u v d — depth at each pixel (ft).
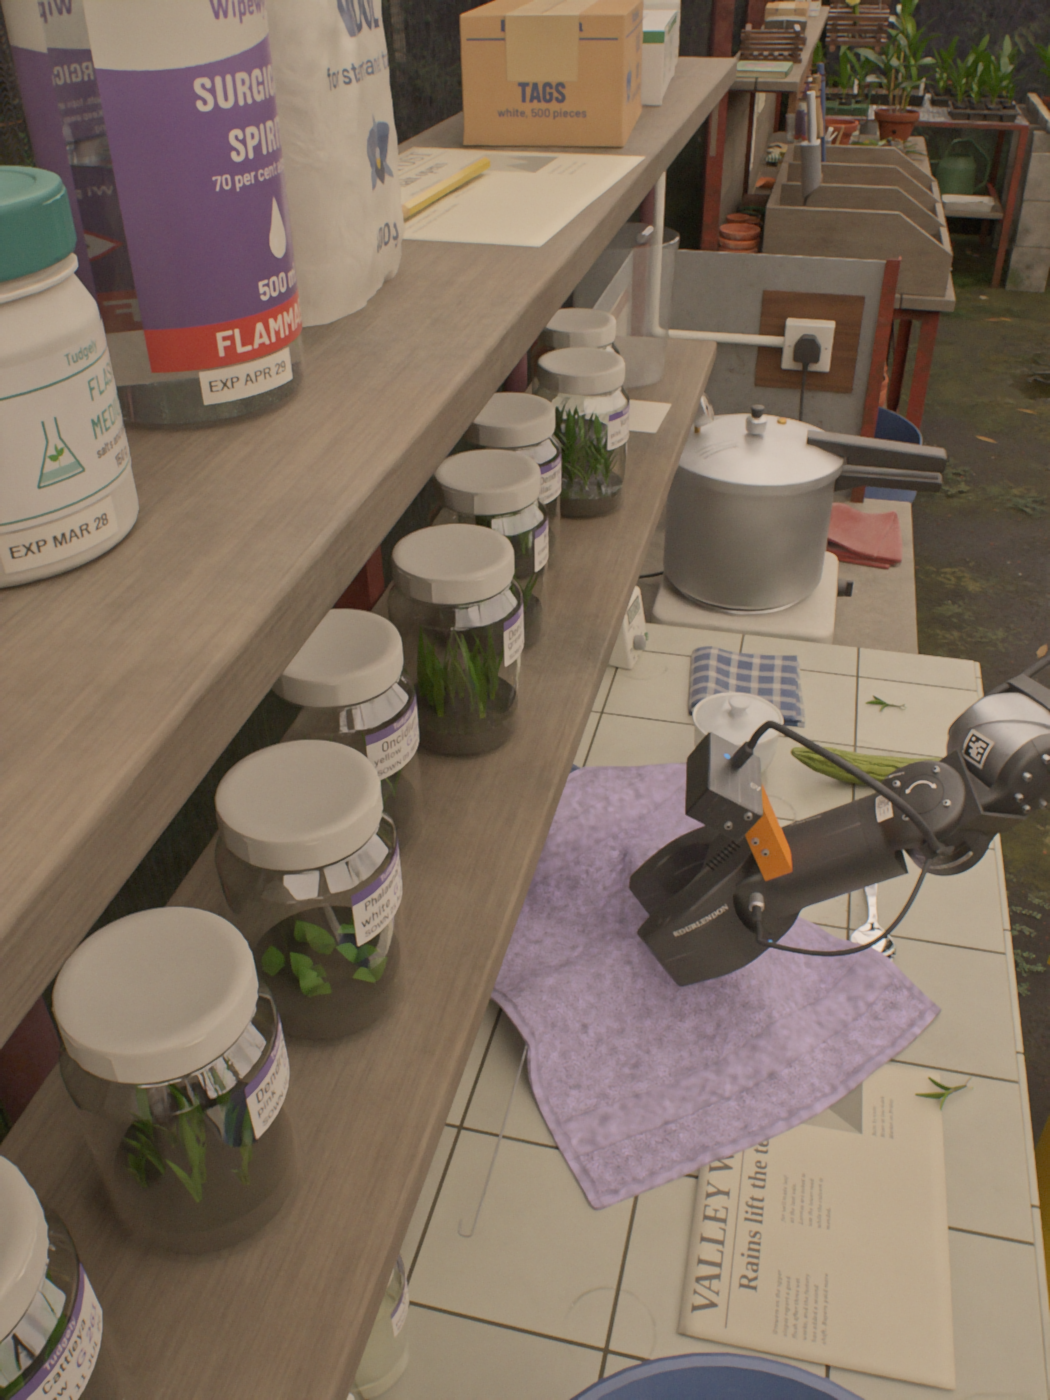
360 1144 1.645
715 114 9.046
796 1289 2.766
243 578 0.964
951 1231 2.890
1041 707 2.801
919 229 9.107
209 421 1.254
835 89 20.069
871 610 6.341
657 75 3.004
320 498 1.088
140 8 1.006
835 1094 3.204
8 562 0.936
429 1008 1.845
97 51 1.020
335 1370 1.387
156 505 1.084
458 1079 1.790
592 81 2.481
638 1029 3.421
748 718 4.318
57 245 0.880
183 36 1.031
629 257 6.814
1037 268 18.992
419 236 1.909
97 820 0.725
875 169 10.683
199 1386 1.373
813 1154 3.064
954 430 14.318
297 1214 1.557
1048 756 2.697
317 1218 1.552
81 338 0.916
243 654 0.892
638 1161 3.064
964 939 3.700
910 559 6.809
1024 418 14.621
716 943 2.977
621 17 2.402
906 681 4.900
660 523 7.246
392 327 1.511
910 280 9.333
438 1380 2.623
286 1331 1.427
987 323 17.814
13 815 0.720
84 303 0.930
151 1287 1.475
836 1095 3.201
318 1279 1.482
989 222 22.155
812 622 5.776
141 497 1.099
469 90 2.530
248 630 0.902
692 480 5.512
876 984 3.489
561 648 2.707
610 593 2.912
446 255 1.807
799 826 2.957
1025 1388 2.572
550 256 1.790
